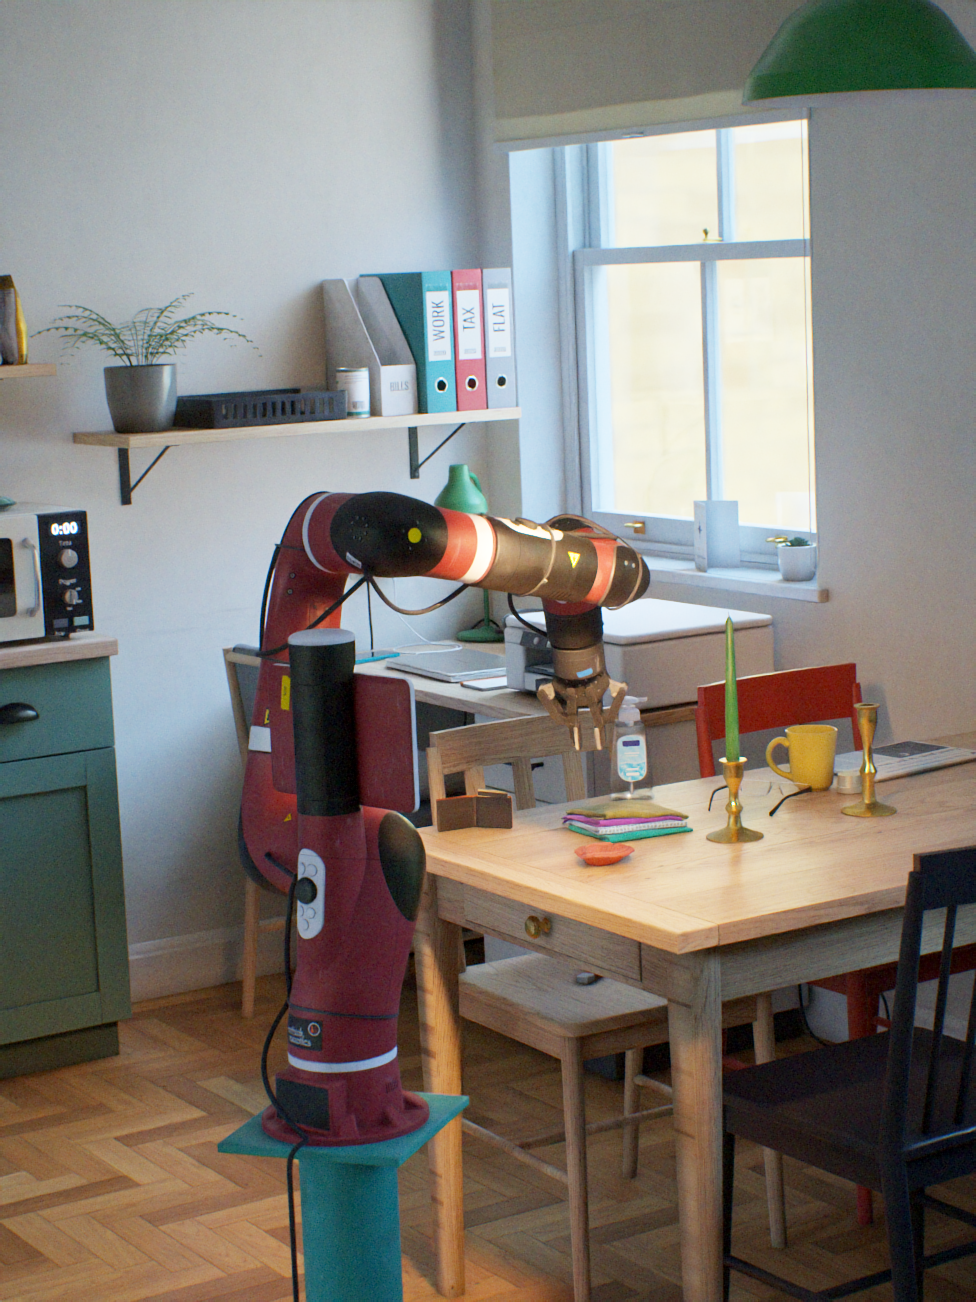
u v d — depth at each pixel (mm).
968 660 4967
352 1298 3204
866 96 4132
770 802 4205
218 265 5886
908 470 5049
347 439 6115
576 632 3623
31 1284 4285
